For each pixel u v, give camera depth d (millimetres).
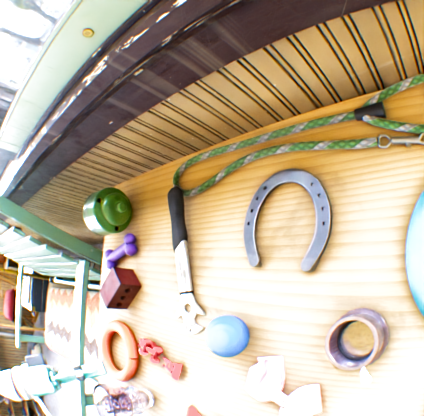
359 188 335
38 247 821
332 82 412
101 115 492
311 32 318
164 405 457
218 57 358
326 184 367
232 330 354
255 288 402
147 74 392
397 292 275
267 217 417
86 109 413
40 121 465
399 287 274
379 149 325
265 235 412
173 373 445
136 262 600
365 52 333
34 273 1821
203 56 357
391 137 316
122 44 287
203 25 295
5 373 331
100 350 587
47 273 1365
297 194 393
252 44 331
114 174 814
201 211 507
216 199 490
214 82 438
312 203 375
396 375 243
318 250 342
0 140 540
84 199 1048
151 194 618
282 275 380
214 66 377
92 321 1037
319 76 403
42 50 311
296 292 360
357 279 311
